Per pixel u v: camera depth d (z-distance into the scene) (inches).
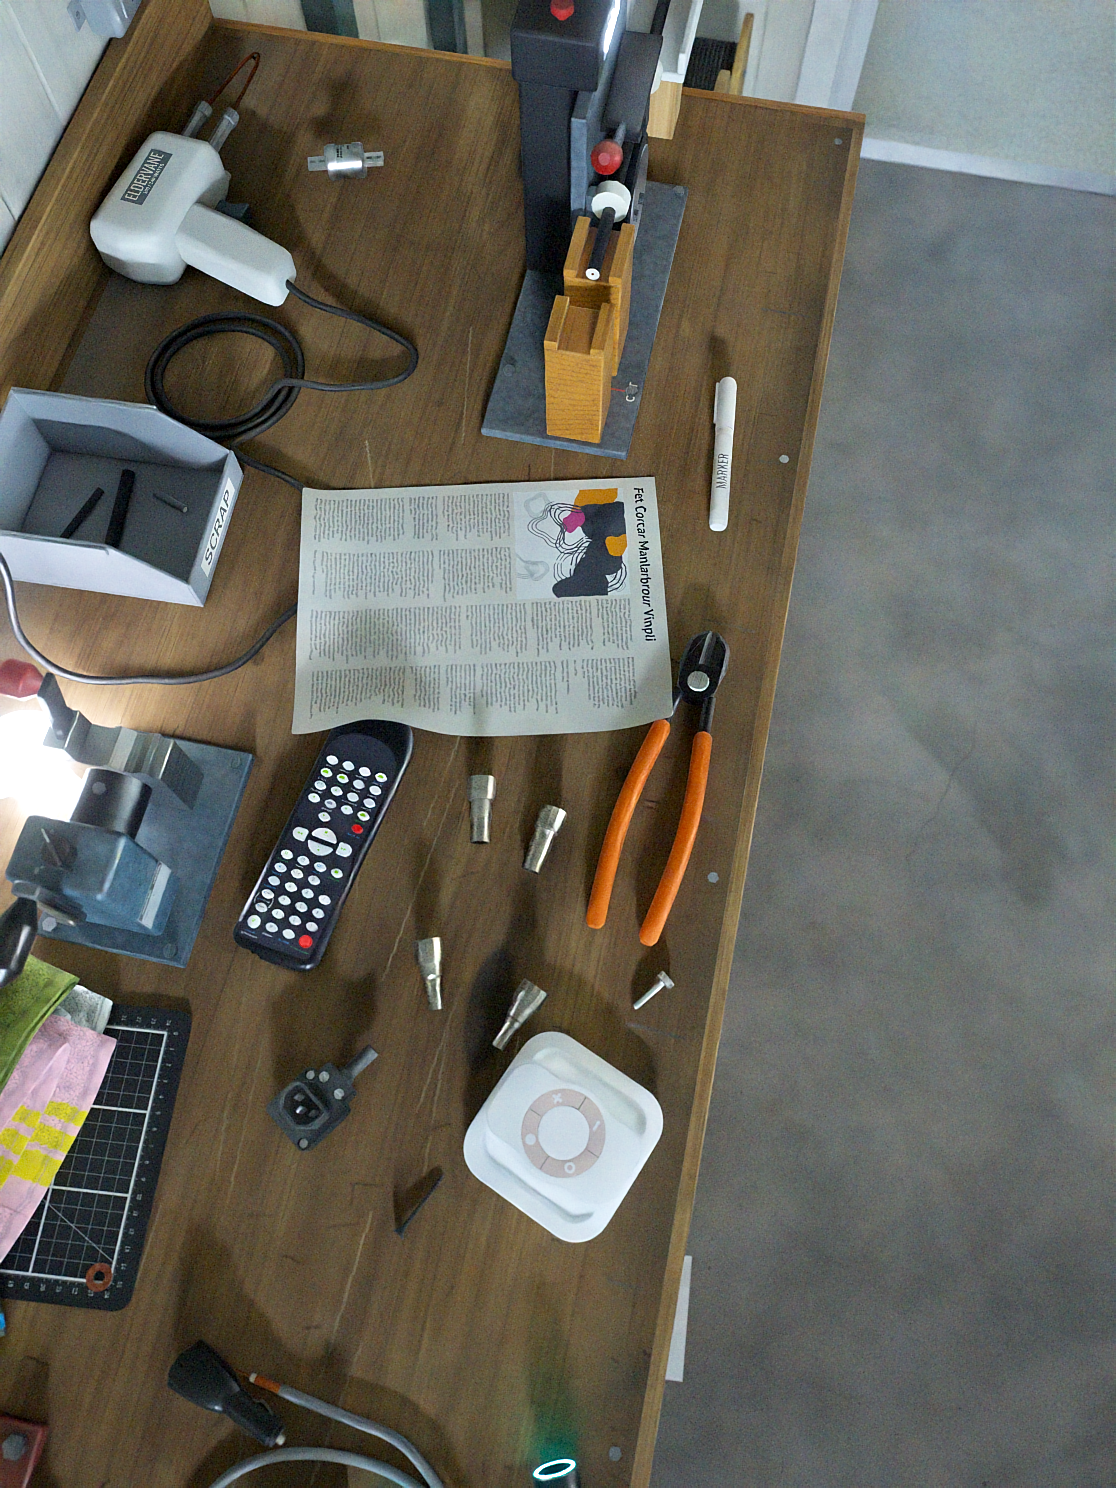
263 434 36.48
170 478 35.70
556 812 31.02
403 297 38.49
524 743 32.57
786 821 68.72
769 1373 58.01
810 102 82.83
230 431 36.23
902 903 66.85
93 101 36.99
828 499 76.99
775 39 79.57
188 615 34.12
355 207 39.95
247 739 32.65
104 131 37.44
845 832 68.45
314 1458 25.98
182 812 31.40
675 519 35.26
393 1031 29.65
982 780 69.62
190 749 32.08
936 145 88.71
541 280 38.27
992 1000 64.79
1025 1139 62.06
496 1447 26.23
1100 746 70.39
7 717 30.67
